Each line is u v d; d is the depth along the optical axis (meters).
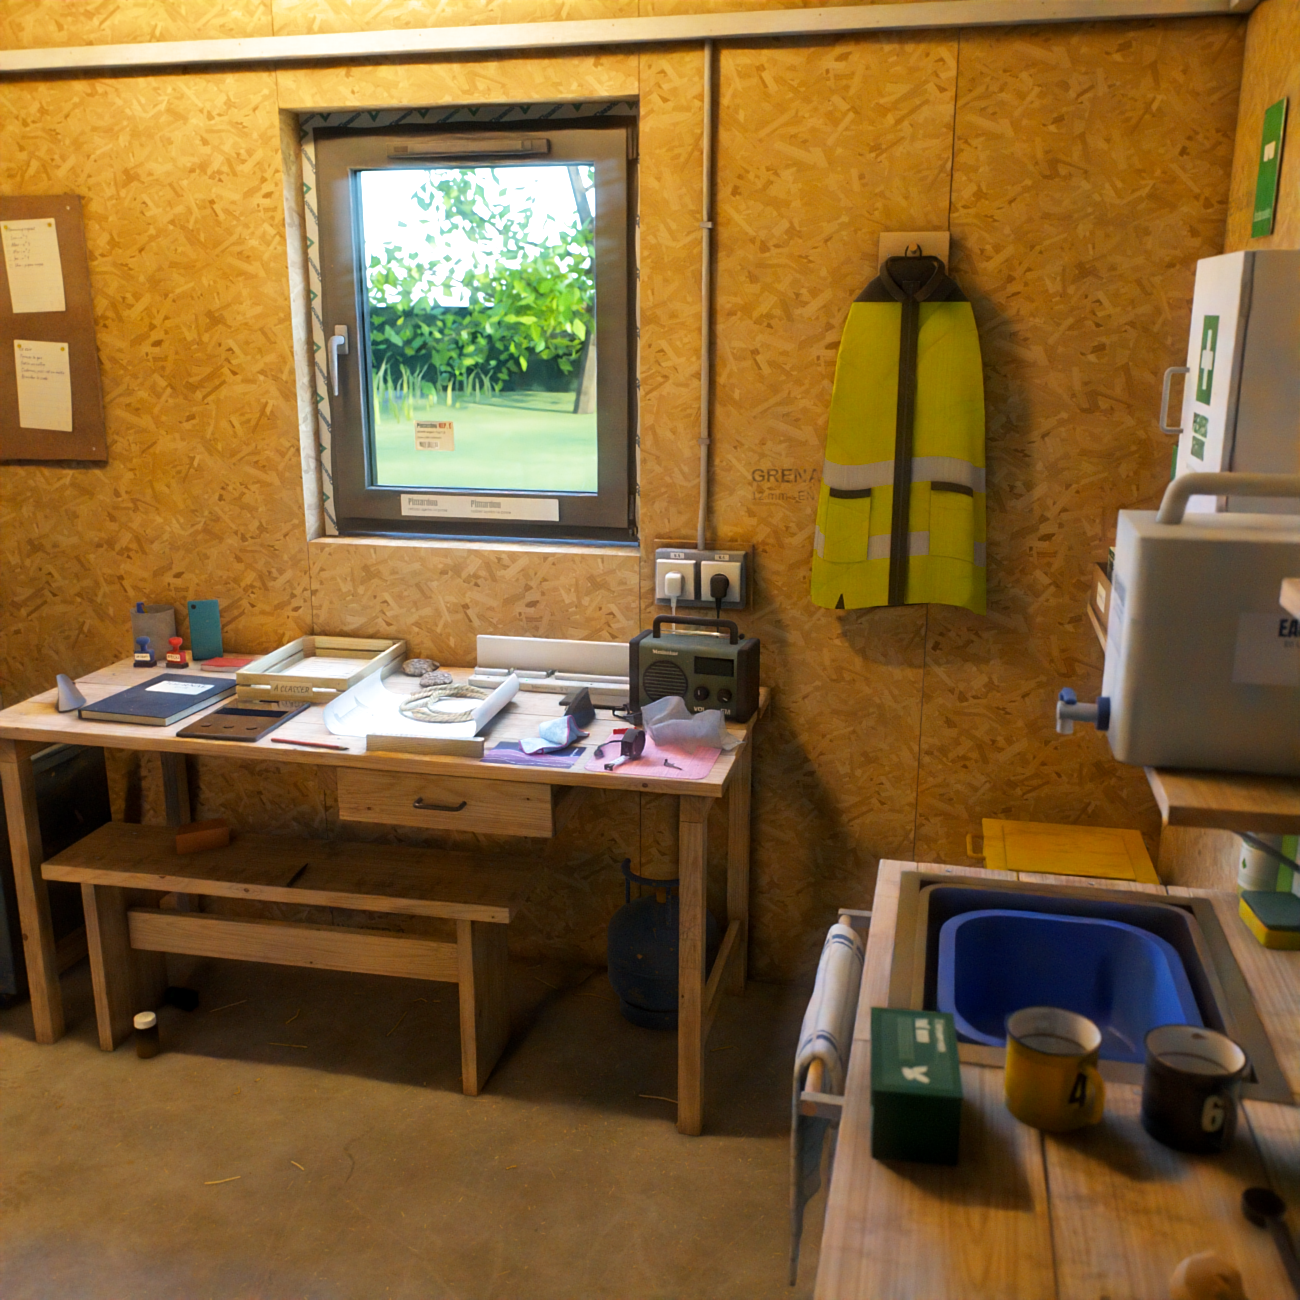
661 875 3.160
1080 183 2.574
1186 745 1.306
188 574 3.253
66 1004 3.077
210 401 3.122
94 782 3.254
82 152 3.039
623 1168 2.487
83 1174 2.472
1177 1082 1.138
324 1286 2.187
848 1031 1.531
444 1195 2.412
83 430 3.202
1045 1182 1.116
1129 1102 1.225
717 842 3.104
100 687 2.973
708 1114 2.654
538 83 2.764
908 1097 1.124
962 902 1.682
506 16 2.745
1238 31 2.449
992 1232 1.053
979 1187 1.107
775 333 2.780
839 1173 1.125
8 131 3.068
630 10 2.686
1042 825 2.799
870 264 2.702
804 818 3.039
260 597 3.223
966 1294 0.987
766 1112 2.660
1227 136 2.496
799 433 2.821
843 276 2.720
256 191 2.966
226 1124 2.623
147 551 3.263
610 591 3.009
